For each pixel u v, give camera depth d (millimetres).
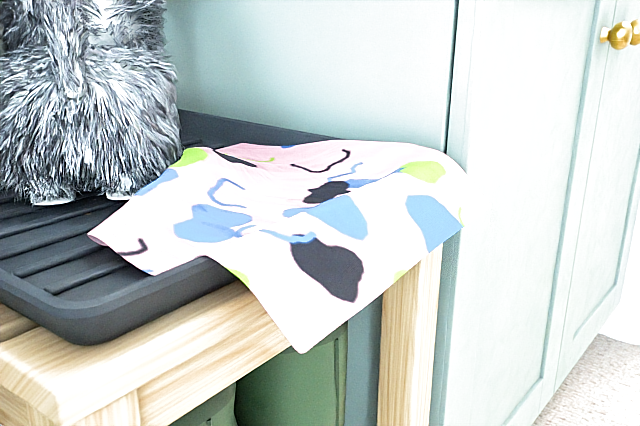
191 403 304
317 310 282
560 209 704
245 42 569
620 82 789
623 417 930
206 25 593
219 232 347
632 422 919
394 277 338
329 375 437
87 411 241
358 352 584
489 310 592
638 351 1096
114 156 375
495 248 569
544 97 584
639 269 1077
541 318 739
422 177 411
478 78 452
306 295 284
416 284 461
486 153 493
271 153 514
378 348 567
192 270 274
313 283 293
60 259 320
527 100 551
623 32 645
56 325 252
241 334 323
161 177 376
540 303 722
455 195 420
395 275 340
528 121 565
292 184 435
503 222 571
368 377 584
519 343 691
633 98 862
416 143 488
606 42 684
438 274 480
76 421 239
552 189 665
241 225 358
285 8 531
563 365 857
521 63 522
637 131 928
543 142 609
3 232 353
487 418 657
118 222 328
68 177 379
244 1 557
